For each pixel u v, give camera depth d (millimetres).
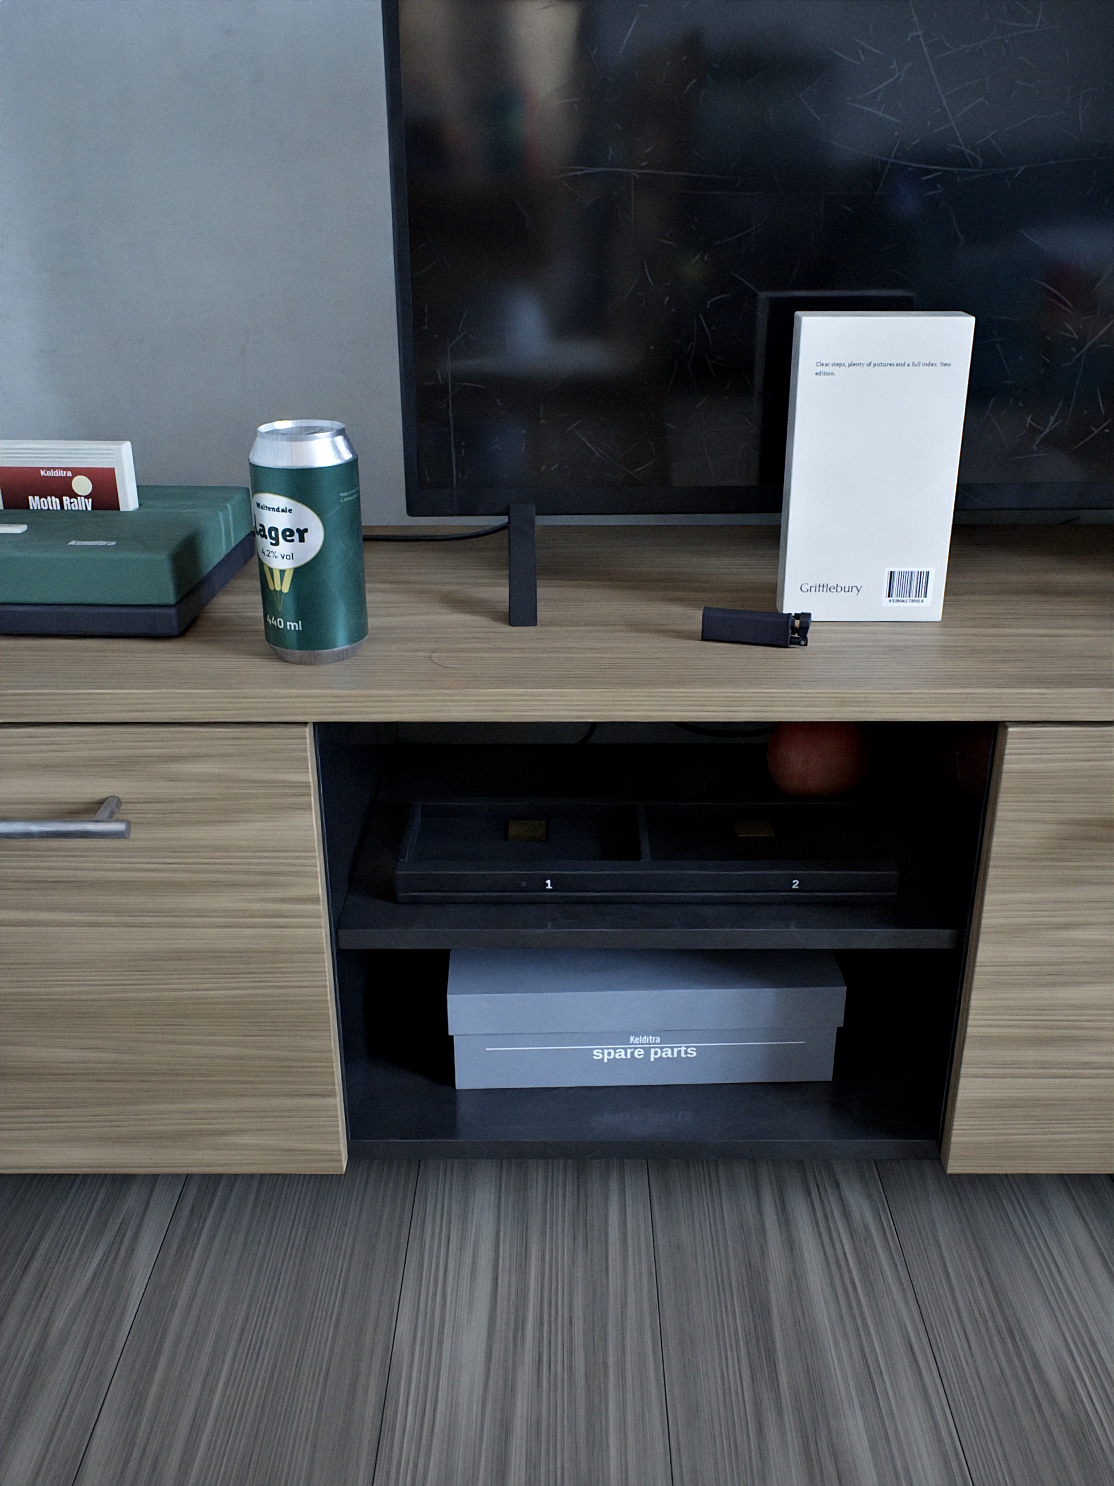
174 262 1149
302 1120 961
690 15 872
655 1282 1022
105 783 856
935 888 984
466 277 931
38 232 1140
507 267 929
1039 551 1114
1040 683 838
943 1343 969
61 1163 977
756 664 870
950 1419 911
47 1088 950
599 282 935
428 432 972
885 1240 1060
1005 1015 924
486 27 871
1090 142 910
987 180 917
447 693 832
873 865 960
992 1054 937
